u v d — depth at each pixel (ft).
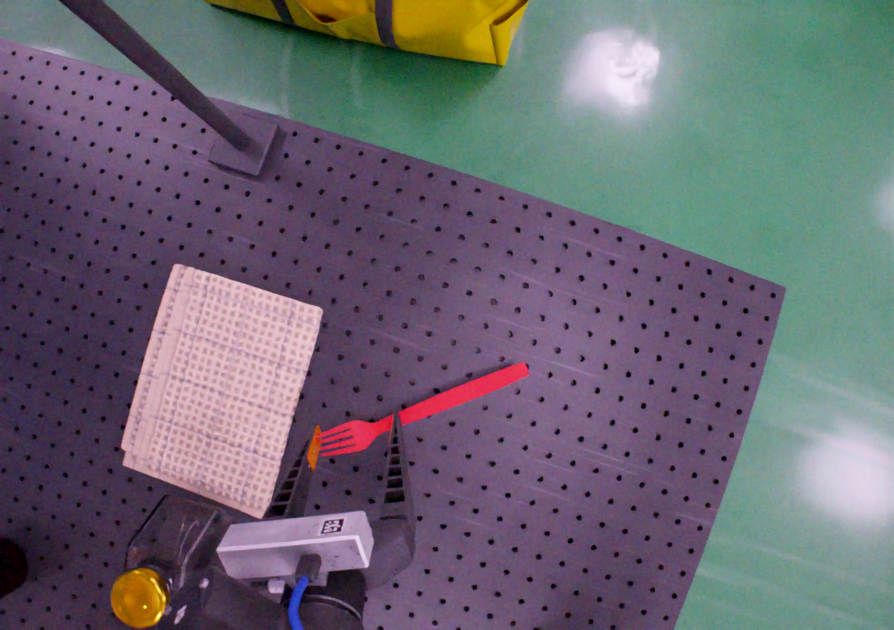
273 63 4.277
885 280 4.062
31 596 1.792
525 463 1.788
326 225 1.850
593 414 1.792
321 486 1.797
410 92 4.235
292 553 1.016
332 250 1.844
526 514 1.777
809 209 4.112
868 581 3.917
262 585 1.180
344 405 1.812
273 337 1.795
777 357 4.047
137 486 1.809
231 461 1.772
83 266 1.861
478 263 1.831
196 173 1.872
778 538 3.959
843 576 3.925
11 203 1.884
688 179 4.147
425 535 1.780
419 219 1.844
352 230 1.847
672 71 4.203
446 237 1.838
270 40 4.290
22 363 1.845
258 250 1.850
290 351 1.790
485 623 1.757
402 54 4.256
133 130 1.888
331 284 1.837
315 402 1.814
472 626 1.757
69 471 1.817
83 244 1.866
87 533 1.802
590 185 4.159
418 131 4.213
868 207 4.102
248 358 1.792
